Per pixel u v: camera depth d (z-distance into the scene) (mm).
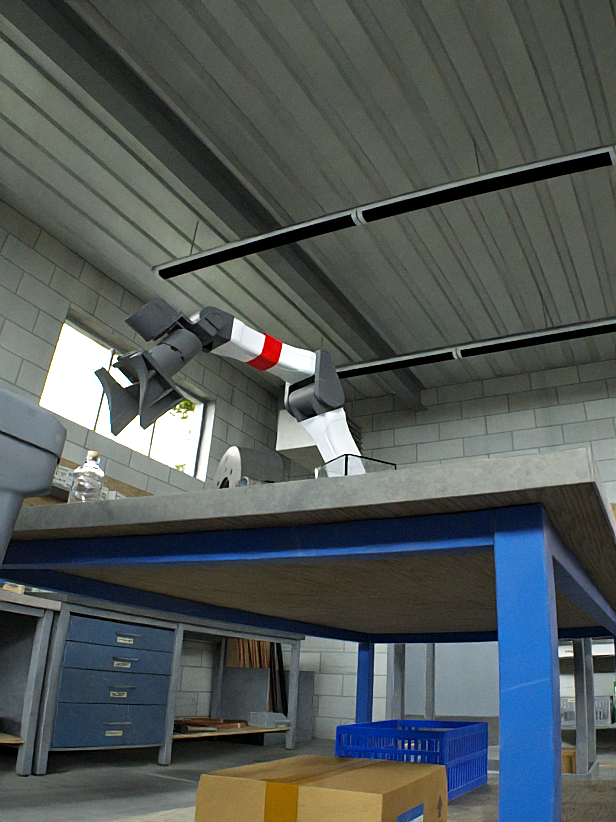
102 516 739
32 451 629
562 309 4484
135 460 4248
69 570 1124
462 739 1600
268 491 650
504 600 546
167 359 967
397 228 3772
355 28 2485
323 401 1137
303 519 663
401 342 5051
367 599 1288
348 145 3185
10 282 3566
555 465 531
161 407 923
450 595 1200
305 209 3649
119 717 2750
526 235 3782
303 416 1185
